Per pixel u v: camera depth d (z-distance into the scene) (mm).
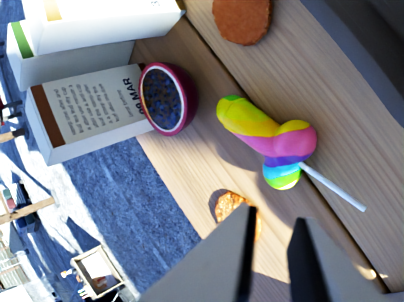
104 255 3123
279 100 234
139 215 2351
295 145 201
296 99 224
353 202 194
